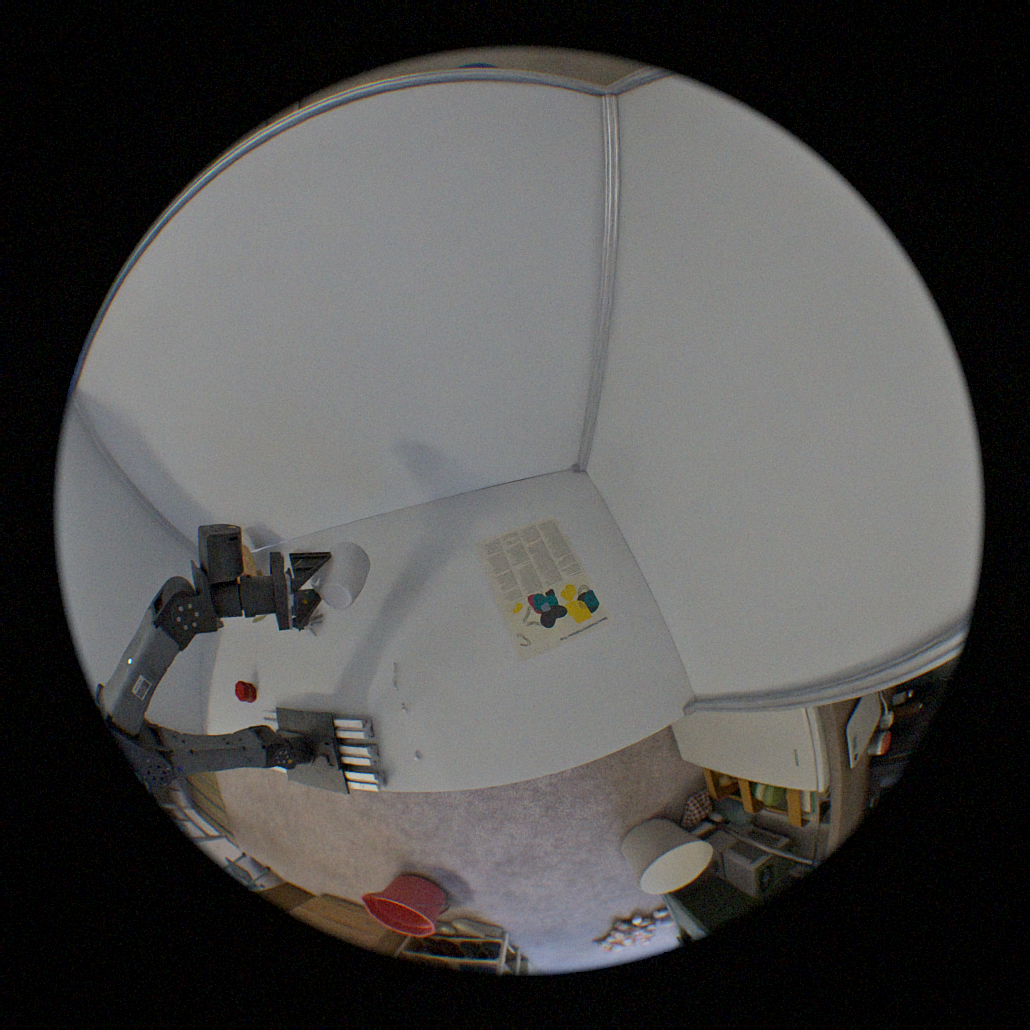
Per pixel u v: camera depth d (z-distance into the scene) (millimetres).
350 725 335
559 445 677
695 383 284
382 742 350
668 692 397
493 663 463
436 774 319
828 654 121
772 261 92
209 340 177
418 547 624
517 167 162
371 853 361
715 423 274
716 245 139
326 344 319
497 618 519
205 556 161
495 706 411
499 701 417
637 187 161
